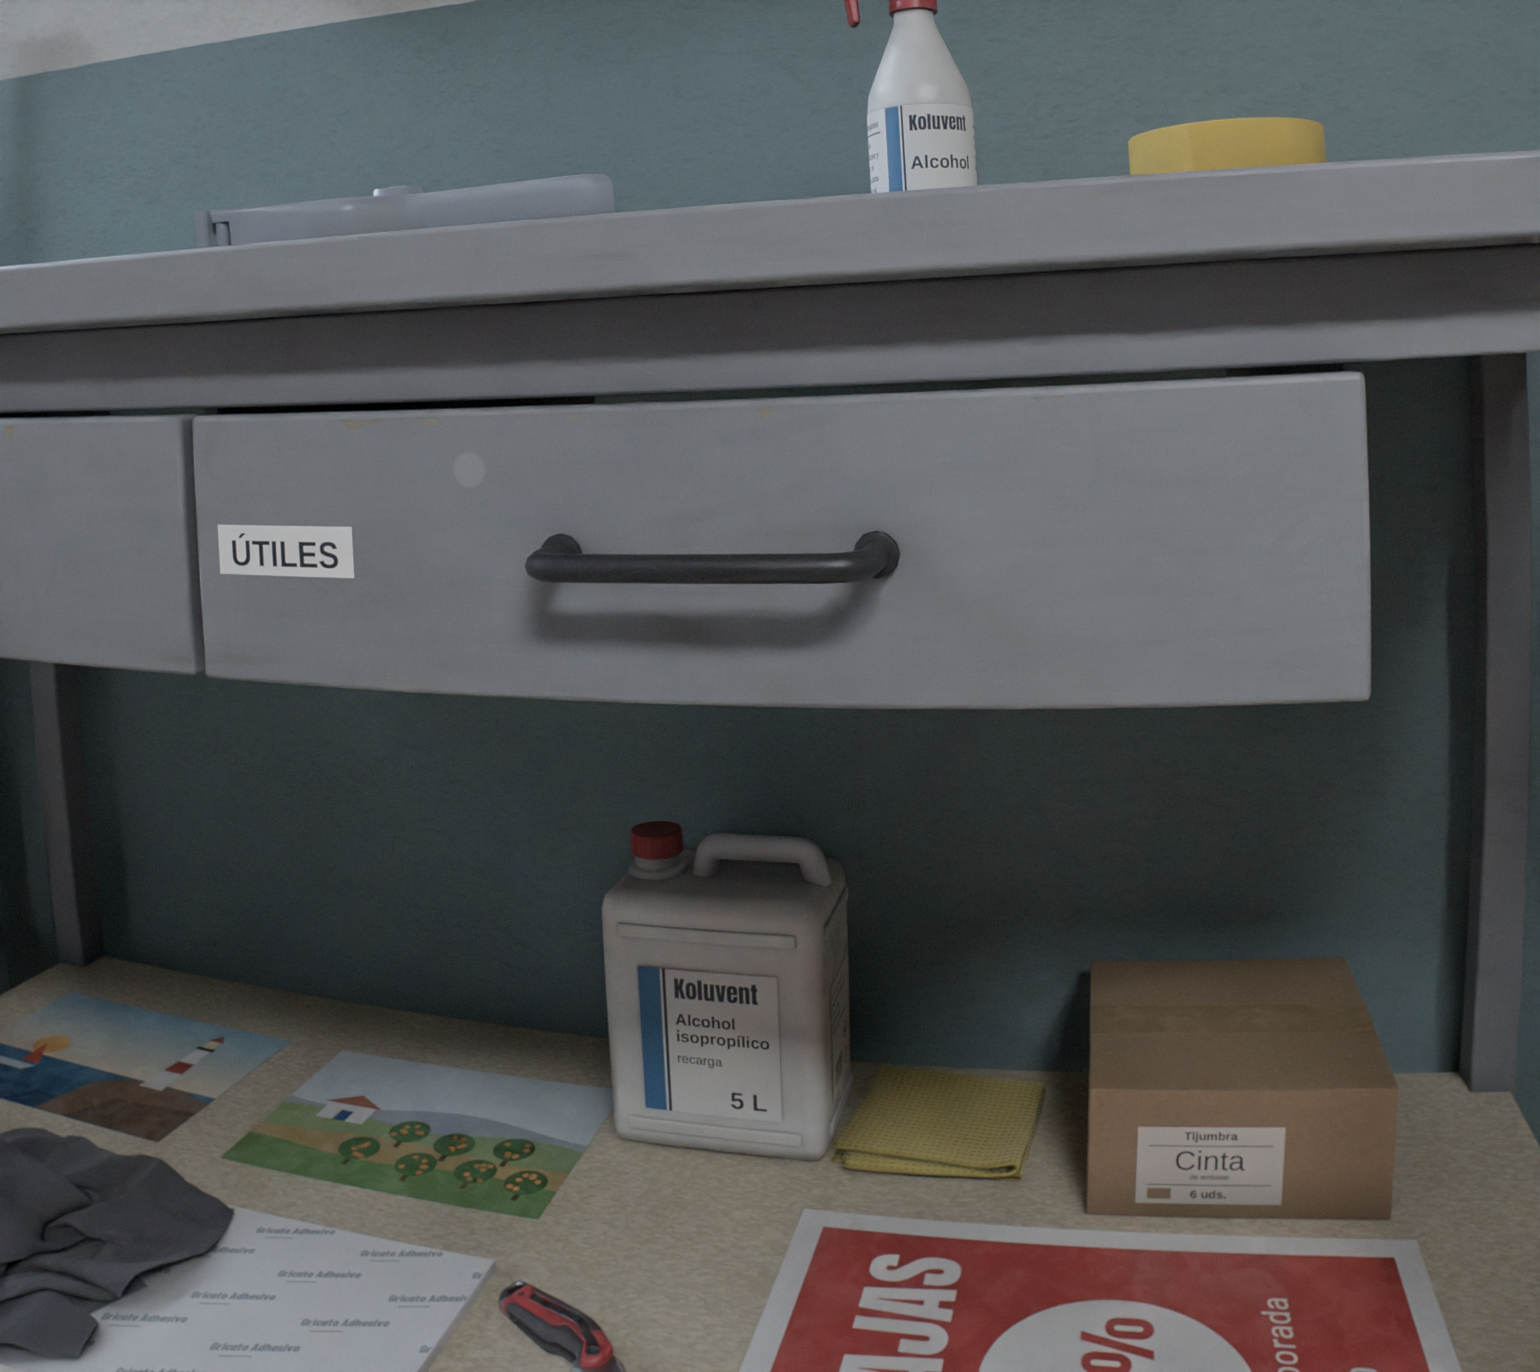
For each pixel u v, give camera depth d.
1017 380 1.197
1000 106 1.208
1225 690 0.467
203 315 0.568
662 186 1.296
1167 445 0.476
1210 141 0.650
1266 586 0.464
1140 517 0.478
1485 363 1.016
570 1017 1.296
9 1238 0.832
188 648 0.590
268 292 0.557
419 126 1.372
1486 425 1.014
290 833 1.393
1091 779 1.165
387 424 0.564
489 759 1.329
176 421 0.595
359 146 1.391
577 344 0.555
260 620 0.579
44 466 0.617
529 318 0.561
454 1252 0.893
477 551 0.550
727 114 1.280
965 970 1.188
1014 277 0.506
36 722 1.407
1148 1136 0.890
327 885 1.378
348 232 0.635
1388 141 1.111
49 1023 1.242
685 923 1.034
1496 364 1.013
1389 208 0.436
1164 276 0.491
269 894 1.399
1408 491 1.097
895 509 0.503
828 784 1.232
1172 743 1.146
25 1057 1.167
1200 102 1.158
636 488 0.532
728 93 1.281
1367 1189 0.846
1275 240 0.447
